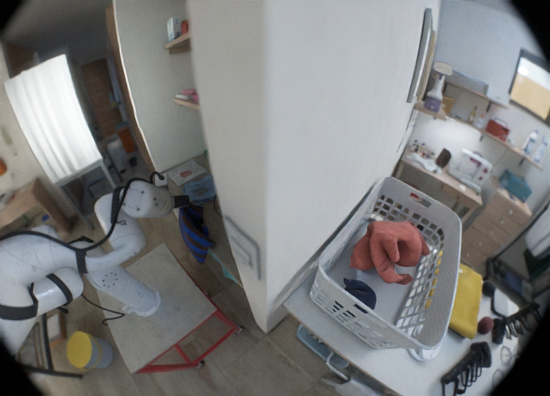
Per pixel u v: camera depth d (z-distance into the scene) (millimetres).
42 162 943
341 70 133
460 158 1106
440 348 310
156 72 734
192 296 548
